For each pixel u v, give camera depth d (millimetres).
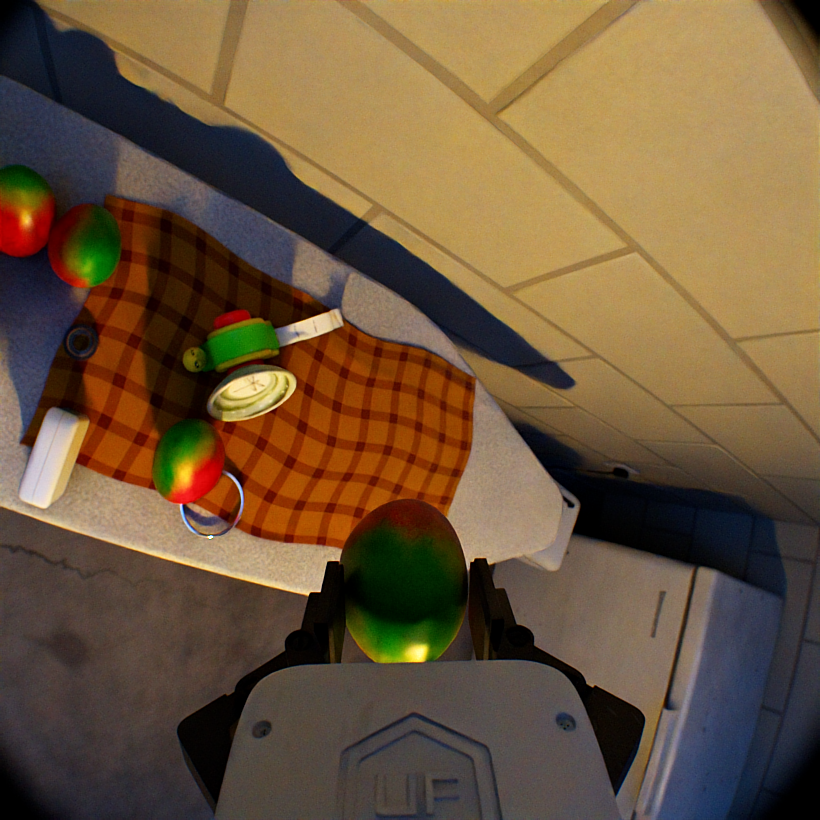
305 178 593
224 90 479
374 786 102
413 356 640
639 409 960
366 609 195
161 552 489
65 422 381
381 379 615
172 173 499
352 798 99
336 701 124
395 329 629
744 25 246
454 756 109
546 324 747
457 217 562
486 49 341
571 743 111
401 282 784
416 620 181
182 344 502
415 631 182
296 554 559
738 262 449
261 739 114
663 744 1006
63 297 447
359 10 344
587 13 286
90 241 388
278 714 121
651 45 288
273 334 530
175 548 495
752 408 752
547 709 121
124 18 409
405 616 183
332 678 132
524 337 823
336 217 660
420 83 393
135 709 1202
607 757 127
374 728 116
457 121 421
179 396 498
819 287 428
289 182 613
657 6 262
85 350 450
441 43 349
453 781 103
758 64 265
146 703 1217
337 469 583
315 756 109
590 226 492
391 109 433
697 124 329
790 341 534
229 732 140
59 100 579
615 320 657
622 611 1262
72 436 386
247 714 122
